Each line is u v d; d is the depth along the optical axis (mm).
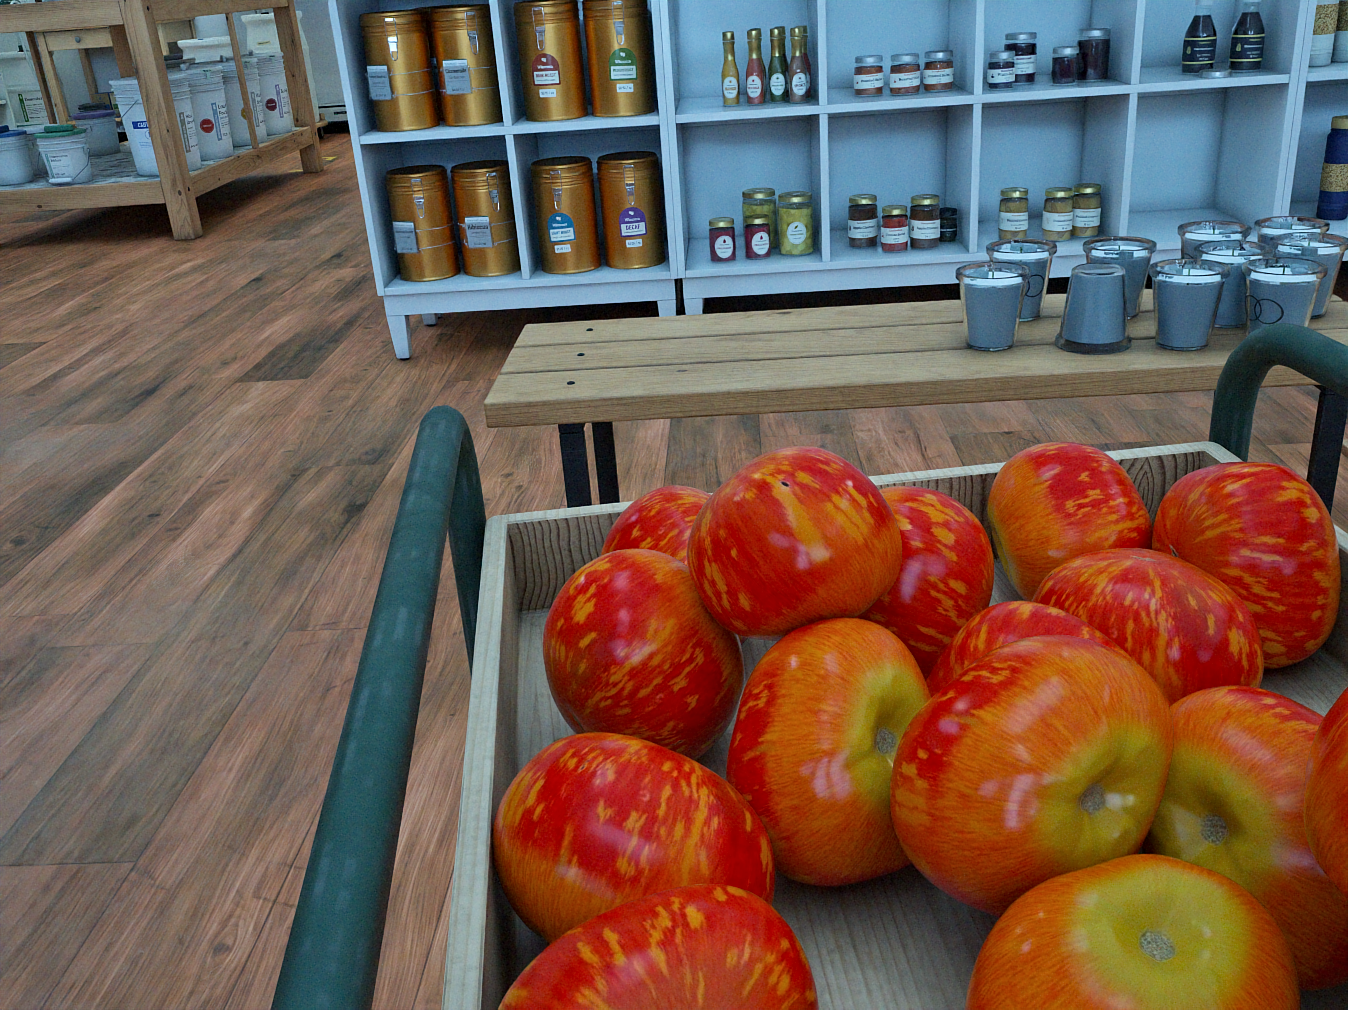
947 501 530
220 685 1768
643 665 473
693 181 3352
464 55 2937
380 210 3116
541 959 327
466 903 375
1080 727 359
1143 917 329
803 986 325
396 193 3071
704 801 390
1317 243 1541
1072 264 3037
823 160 2950
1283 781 369
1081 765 356
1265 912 336
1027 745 358
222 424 2836
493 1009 366
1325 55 2919
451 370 3102
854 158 3312
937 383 1422
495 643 519
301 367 3217
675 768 400
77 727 1691
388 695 348
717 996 307
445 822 1447
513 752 530
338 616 1936
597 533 641
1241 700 398
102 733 1673
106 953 1286
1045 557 575
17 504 2466
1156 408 2524
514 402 1450
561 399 1447
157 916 1333
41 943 1307
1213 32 2912
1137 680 375
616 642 472
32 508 2441
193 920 1323
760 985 314
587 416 1454
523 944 433
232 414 2898
